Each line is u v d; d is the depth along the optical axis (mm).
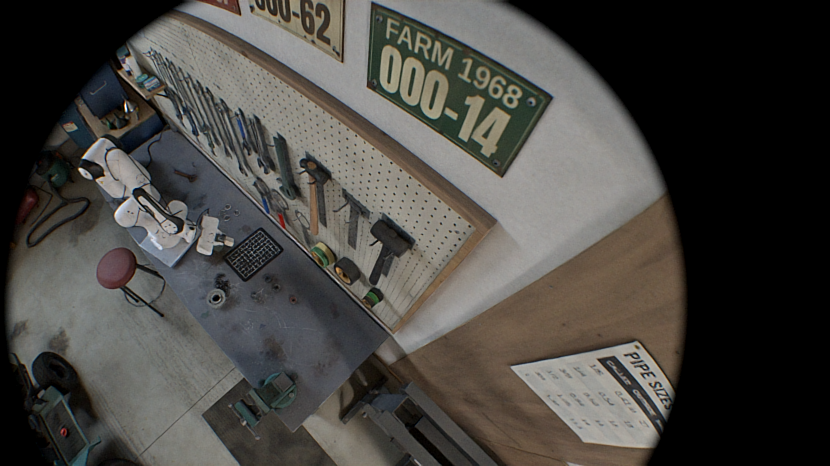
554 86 298
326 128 669
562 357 614
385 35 407
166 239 1638
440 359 1250
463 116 420
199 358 2415
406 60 417
